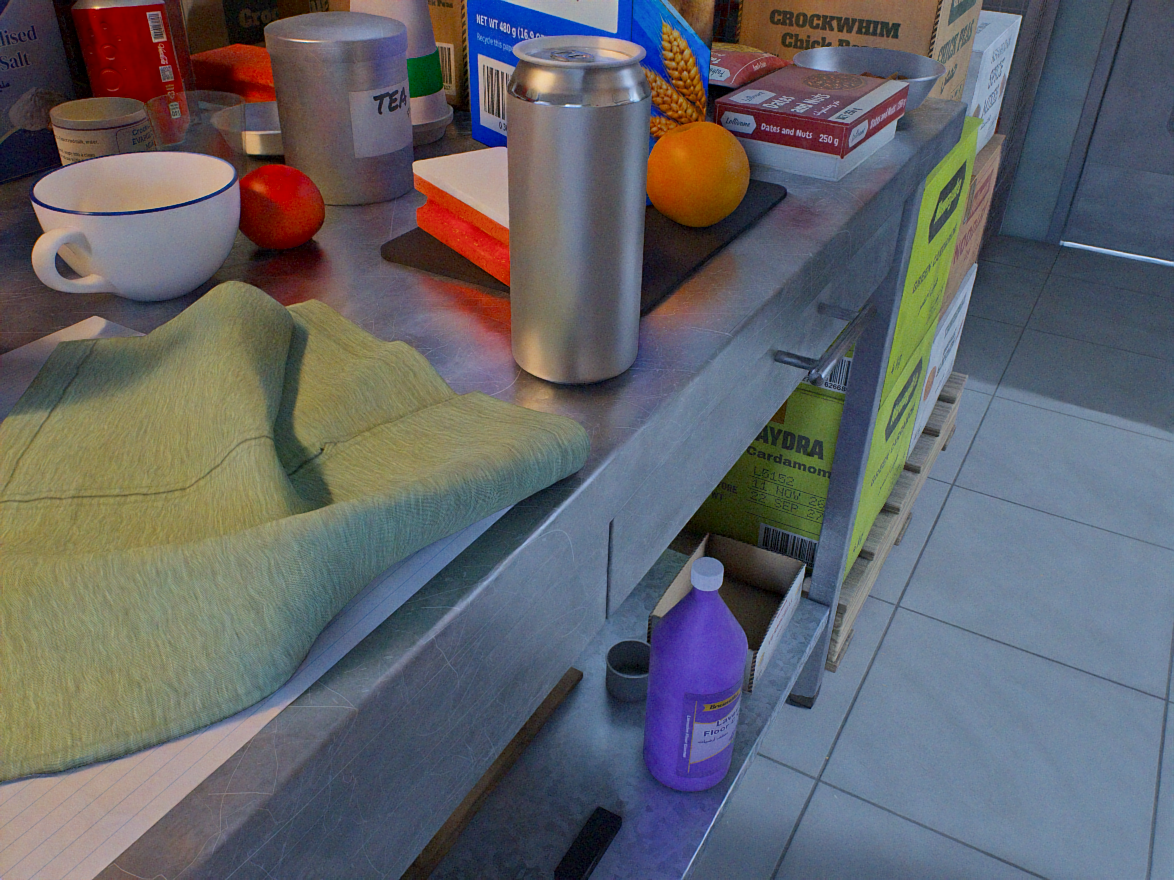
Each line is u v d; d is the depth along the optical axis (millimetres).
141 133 698
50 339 540
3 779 300
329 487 424
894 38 1116
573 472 439
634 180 459
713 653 985
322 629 345
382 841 436
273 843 308
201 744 315
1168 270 2860
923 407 1736
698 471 681
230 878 294
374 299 592
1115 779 1359
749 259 657
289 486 396
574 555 452
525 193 459
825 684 1492
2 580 347
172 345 512
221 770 307
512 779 1093
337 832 400
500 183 622
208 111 923
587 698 1194
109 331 549
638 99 440
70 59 802
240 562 333
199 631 327
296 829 317
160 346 519
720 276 633
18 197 722
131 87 752
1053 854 1259
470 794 1047
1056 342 2461
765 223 713
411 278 619
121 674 324
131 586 335
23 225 677
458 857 1012
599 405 496
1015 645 1571
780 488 1446
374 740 344
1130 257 2938
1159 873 1240
